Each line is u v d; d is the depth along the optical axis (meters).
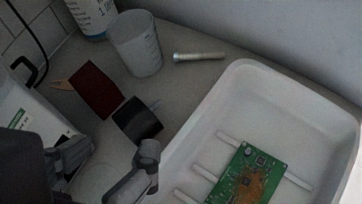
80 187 0.288
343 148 0.240
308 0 0.220
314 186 0.242
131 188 0.085
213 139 0.297
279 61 0.342
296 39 0.283
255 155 0.271
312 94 0.262
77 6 0.342
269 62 0.348
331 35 0.235
